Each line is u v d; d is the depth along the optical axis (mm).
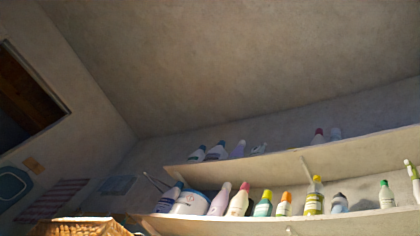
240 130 1857
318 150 996
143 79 2051
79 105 2031
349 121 1407
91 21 1869
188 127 2221
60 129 1828
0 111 3119
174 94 2047
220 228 869
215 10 1578
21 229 1463
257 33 1595
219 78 1847
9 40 1671
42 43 1869
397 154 919
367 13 1374
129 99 2240
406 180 898
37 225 753
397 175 940
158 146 2202
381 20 1374
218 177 1264
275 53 1639
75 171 1838
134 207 1473
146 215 1006
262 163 1116
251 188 1248
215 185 1315
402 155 917
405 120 1198
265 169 1134
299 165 1068
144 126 2397
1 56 2454
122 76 2103
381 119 1294
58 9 1890
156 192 1539
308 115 1653
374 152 938
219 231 887
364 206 885
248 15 1547
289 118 1722
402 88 1444
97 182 1973
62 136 1827
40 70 1806
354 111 1469
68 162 1811
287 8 1470
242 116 1988
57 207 1382
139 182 1742
